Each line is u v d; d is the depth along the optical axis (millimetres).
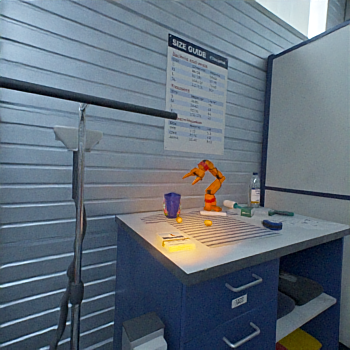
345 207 1275
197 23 1362
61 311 702
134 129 1171
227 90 1536
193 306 586
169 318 638
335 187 1320
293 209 1538
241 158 1647
